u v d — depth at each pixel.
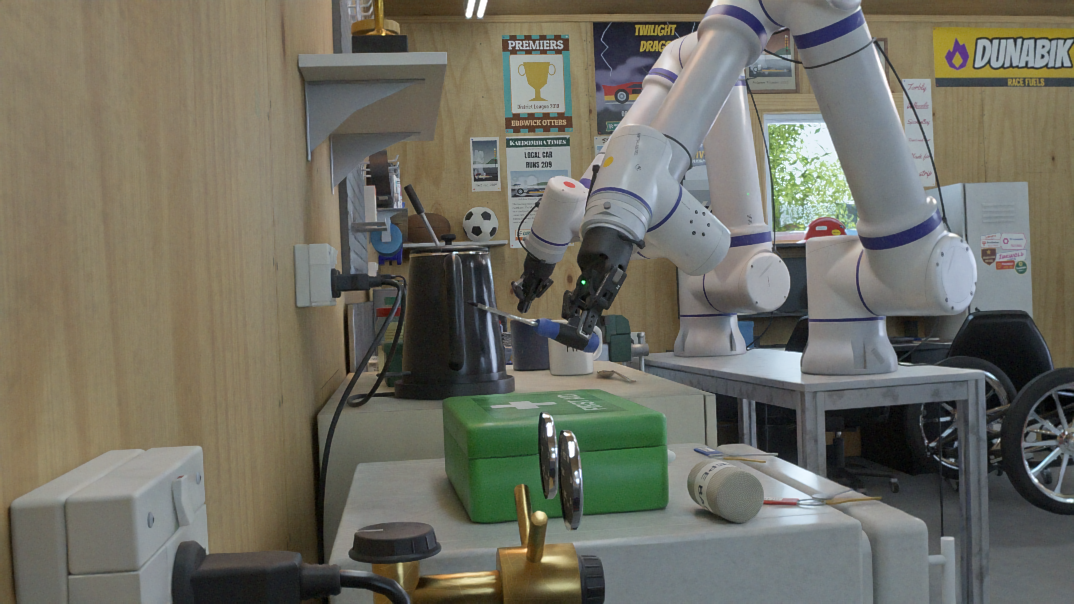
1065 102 6.252
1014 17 6.185
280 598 0.390
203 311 0.681
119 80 0.494
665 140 1.604
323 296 1.259
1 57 0.344
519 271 5.832
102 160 0.461
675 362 2.657
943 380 2.036
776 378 2.097
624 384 1.617
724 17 1.894
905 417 4.597
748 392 2.214
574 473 0.546
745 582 0.881
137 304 0.513
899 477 5.417
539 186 5.841
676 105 1.832
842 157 1.952
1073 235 6.263
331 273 1.274
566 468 0.573
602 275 1.484
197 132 0.684
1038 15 6.194
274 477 0.993
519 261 5.832
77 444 0.410
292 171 1.280
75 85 0.425
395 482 1.179
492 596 0.602
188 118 0.656
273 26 1.134
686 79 1.860
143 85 0.541
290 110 1.284
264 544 0.906
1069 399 4.489
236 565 0.390
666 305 5.940
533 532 0.575
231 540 0.745
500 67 5.810
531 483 0.951
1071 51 6.253
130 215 0.506
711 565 0.877
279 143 1.153
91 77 0.448
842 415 4.818
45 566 0.335
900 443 5.570
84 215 0.432
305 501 1.265
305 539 1.243
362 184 3.057
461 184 5.787
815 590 0.889
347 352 2.281
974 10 6.040
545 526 0.571
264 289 0.983
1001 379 4.621
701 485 0.934
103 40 0.469
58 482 0.366
